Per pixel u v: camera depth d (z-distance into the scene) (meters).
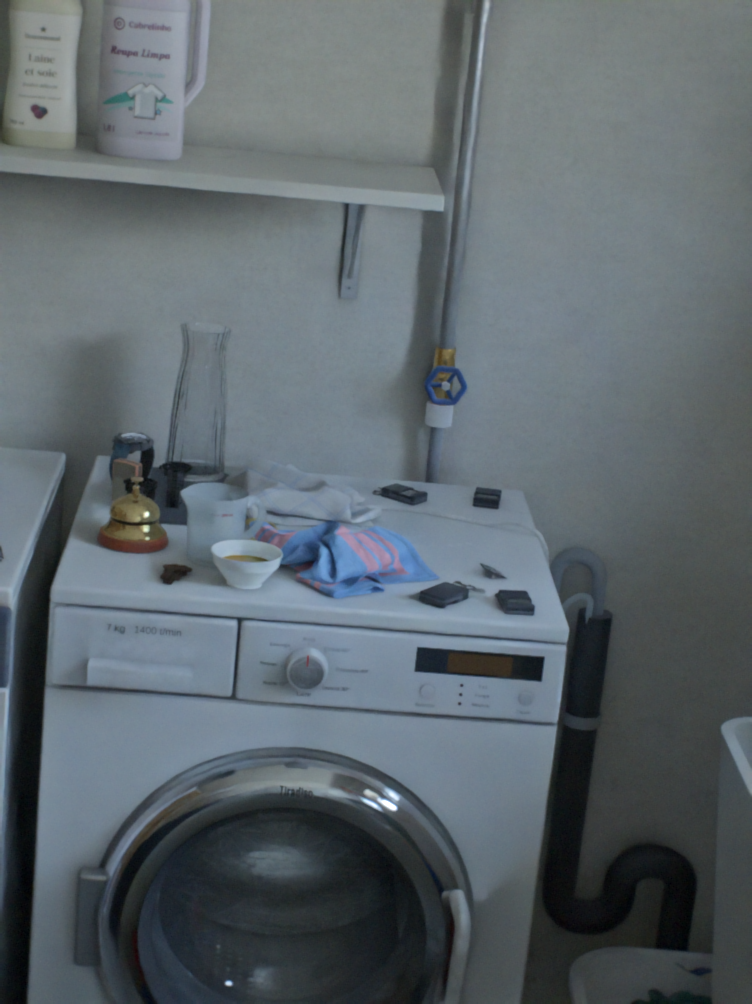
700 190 2.987
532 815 2.596
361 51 2.918
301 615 2.511
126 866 2.550
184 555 2.639
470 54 2.886
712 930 3.320
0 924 2.644
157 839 2.539
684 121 2.959
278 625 2.513
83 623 2.503
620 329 3.041
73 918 2.617
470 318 3.030
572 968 3.151
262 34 2.907
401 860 2.562
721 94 2.950
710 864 3.288
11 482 2.855
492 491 2.982
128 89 2.754
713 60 2.936
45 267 2.990
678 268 3.018
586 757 3.141
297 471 2.940
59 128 2.783
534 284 3.018
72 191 2.961
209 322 3.020
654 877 3.206
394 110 2.942
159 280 3.000
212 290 3.007
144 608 2.503
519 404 3.068
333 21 2.905
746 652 3.189
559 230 2.997
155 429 3.062
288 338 3.030
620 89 2.943
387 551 2.631
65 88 2.773
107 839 2.588
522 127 2.954
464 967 2.554
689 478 3.108
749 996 2.302
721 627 3.176
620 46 2.927
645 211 2.993
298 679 2.509
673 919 3.220
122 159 2.767
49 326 3.014
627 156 2.970
